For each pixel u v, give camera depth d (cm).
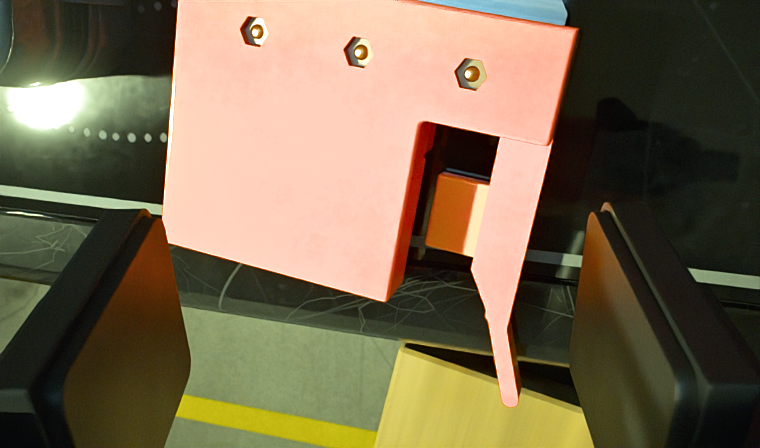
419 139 19.1
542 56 17.5
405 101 18.7
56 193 25.3
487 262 20.5
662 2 18.6
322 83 19.2
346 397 130.5
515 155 19.5
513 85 17.8
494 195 19.9
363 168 19.5
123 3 22.2
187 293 24.7
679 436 7.5
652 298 8.4
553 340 21.4
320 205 20.1
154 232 10.2
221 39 19.7
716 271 19.8
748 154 18.9
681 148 19.3
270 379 134.2
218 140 20.5
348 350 128.0
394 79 18.6
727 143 19.0
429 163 21.3
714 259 19.8
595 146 19.9
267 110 19.9
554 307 21.2
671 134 19.3
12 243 26.3
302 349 130.6
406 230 20.4
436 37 18.1
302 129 19.7
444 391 25.1
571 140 20.0
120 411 8.9
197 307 25.1
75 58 20.9
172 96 20.6
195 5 19.7
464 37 17.9
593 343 10.2
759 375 8.2
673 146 19.3
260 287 23.8
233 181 20.7
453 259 21.9
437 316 22.3
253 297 24.0
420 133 19.0
